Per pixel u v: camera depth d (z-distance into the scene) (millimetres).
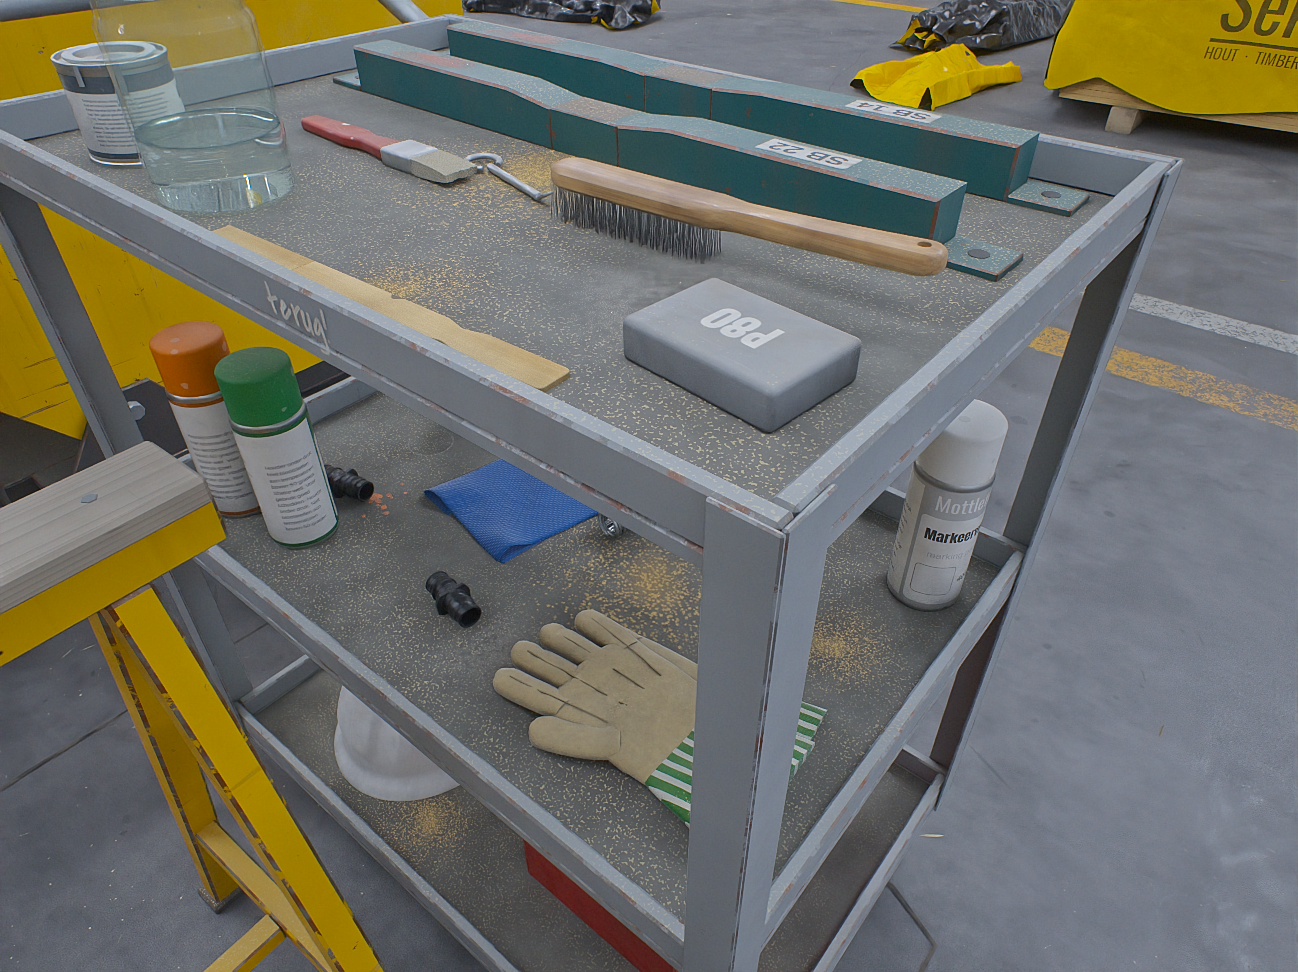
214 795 1224
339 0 1388
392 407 1075
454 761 664
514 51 850
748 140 614
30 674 1390
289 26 1345
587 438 356
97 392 855
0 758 1272
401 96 811
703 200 528
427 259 551
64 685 1373
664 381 440
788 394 397
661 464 337
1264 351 2191
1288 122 3252
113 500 547
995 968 1050
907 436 384
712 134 624
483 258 553
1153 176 586
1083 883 1131
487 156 690
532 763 685
